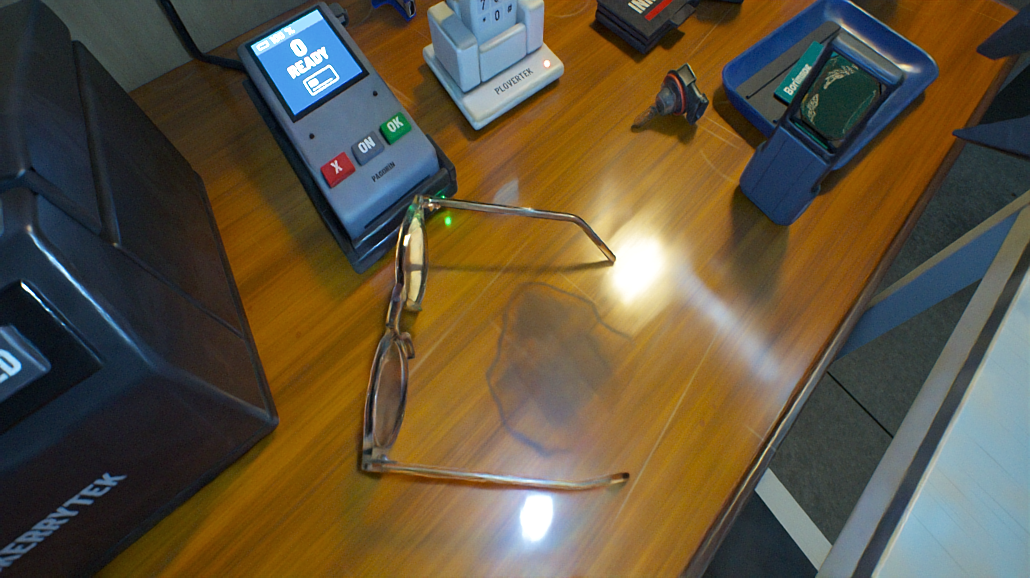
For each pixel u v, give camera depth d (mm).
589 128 318
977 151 1536
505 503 205
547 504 205
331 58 274
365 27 374
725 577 744
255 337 243
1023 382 253
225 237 274
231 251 269
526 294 255
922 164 302
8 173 126
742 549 763
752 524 780
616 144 311
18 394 124
